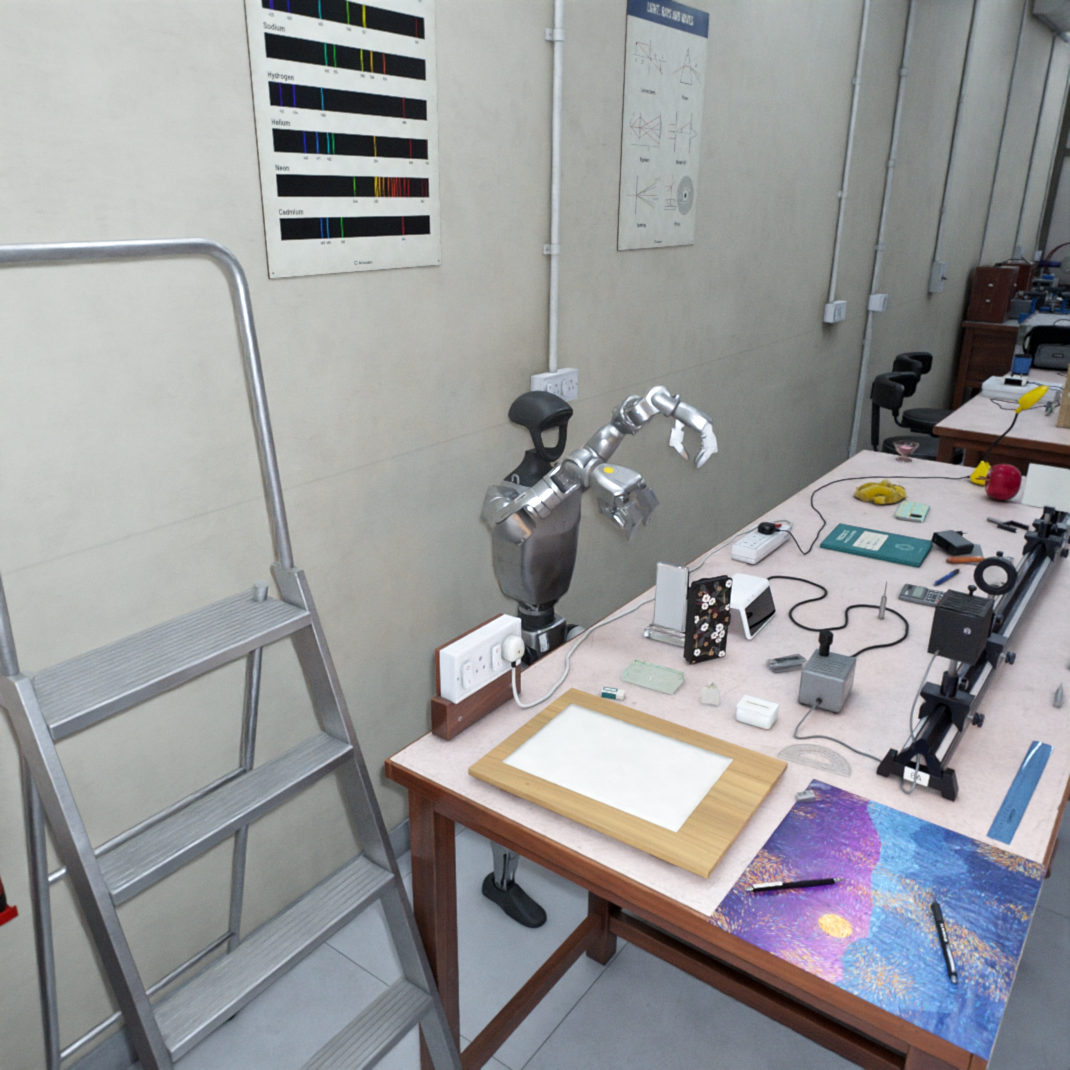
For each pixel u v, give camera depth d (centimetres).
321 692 150.8
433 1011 157.7
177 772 186.6
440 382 225.5
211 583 183.2
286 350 185.7
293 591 147.5
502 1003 207.9
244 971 133.5
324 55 177.3
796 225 384.7
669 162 289.9
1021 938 112.2
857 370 496.3
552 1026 202.3
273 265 178.3
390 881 152.2
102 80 145.2
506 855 231.1
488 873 247.4
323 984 212.3
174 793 187.1
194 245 124.7
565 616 299.8
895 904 117.4
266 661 199.4
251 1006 206.4
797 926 113.7
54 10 137.4
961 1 503.3
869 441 545.6
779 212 367.7
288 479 193.4
